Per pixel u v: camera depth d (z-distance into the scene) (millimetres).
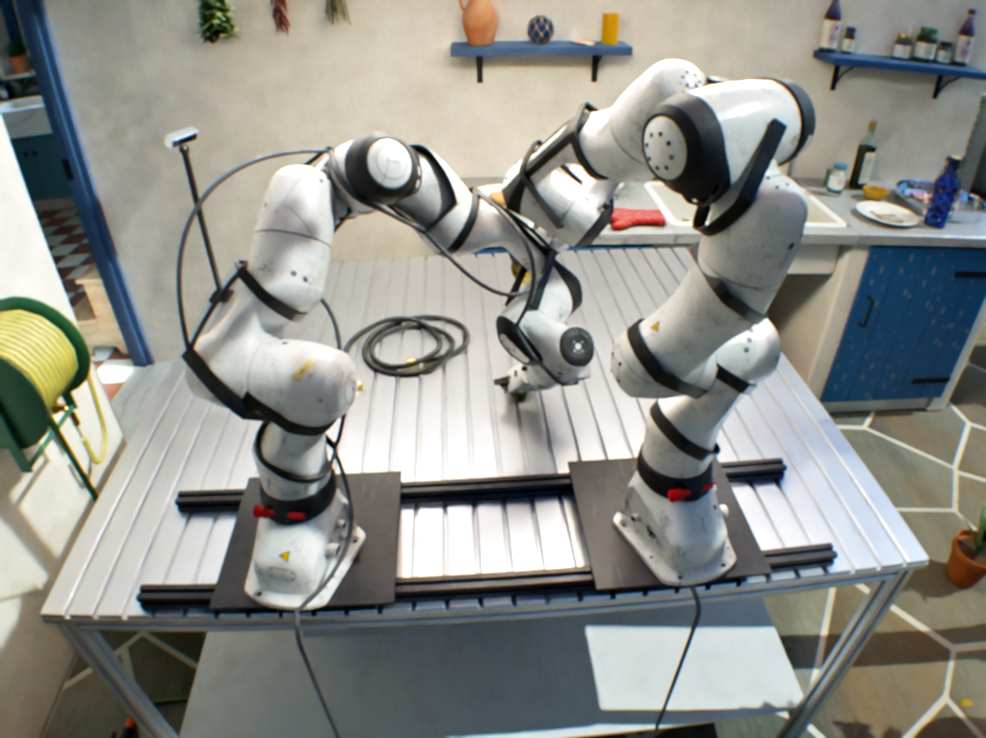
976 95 2437
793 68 2394
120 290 2850
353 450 1301
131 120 2424
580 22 2292
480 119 2500
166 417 1393
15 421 1348
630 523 1074
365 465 1282
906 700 1653
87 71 2294
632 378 857
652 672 1548
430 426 1360
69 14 2161
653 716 1454
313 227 856
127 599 1001
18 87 4962
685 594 1026
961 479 2365
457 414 1392
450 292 1842
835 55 2255
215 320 1763
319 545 965
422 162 964
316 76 2374
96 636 1066
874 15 2262
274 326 890
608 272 1935
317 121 2477
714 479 1167
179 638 1876
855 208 2373
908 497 2300
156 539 1107
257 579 969
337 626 1031
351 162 856
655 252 2051
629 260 2024
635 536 1051
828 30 2248
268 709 1474
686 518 979
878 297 2328
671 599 1058
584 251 2059
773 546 1079
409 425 1364
